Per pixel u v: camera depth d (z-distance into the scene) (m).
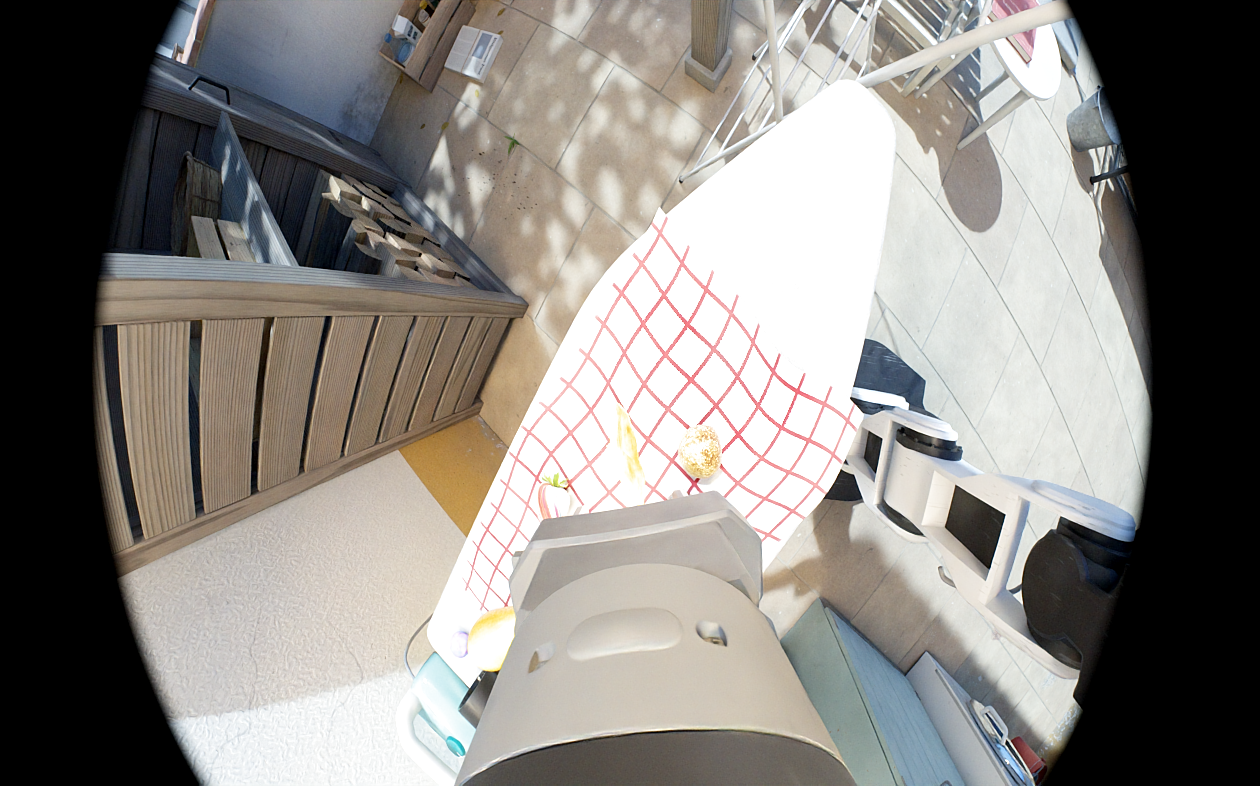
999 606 0.258
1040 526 0.890
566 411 0.381
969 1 0.579
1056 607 0.166
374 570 0.628
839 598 1.155
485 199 1.310
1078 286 0.756
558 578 0.110
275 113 0.765
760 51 0.977
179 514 0.284
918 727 0.724
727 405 0.345
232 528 0.407
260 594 0.390
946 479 0.411
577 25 1.158
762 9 1.005
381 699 0.452
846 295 0.308
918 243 0.974
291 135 0.745
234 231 0.438
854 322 0.309
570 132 1.210
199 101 0.416
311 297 0.441
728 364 0.341
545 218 1.263
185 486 0.290
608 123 1.178
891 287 1.018
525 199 1.273
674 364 0.352
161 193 0.413
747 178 0.319
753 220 0.322
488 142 1.285
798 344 0.324
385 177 1.213
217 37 0.519
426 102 1.334
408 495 0.855
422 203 1.336
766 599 1.221
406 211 1.289
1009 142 0.804
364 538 0.661
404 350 0.775
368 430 0.756
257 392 0.437
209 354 0.289
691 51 0.986
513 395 1.361
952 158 0.899
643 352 0.358
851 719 0.706
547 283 1.286
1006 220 0.853
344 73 1.092
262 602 0.385
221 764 0.180
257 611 0.368
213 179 0.465
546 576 0.112
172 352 0.229
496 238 1.314
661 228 0.341
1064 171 0.720
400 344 0.734
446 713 0.437
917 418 0.505
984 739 0.603
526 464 0.399
